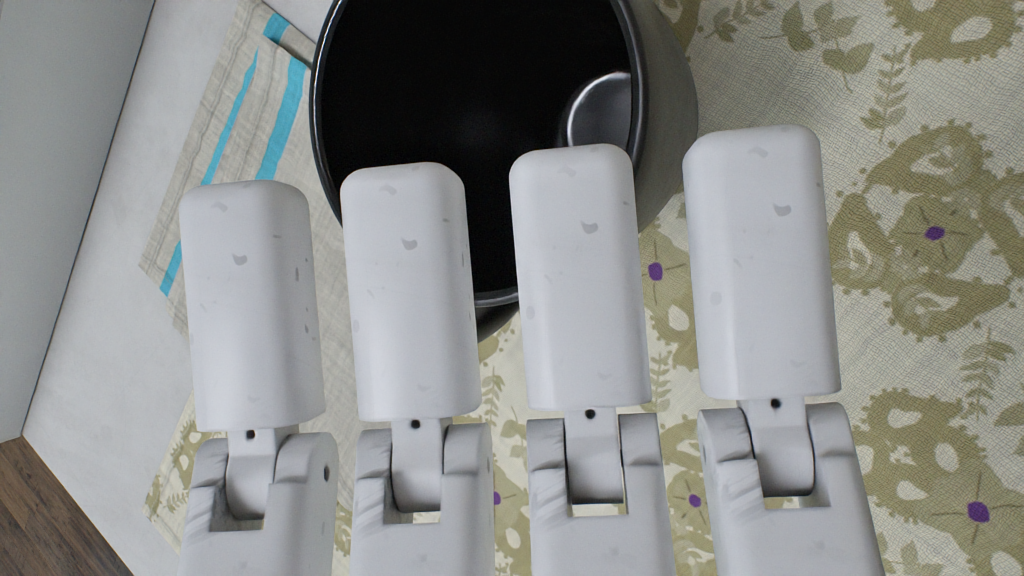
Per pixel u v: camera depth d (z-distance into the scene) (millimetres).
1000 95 205
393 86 204
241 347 84
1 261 396
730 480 76
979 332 216
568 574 74
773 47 231
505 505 305
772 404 81
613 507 283
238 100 348
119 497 449
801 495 80
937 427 225
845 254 230
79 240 427
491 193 234
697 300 82
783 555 72
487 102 238
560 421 84
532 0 210
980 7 204
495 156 243
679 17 244
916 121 216
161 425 418
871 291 228
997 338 214
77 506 2148
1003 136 206
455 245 82
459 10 203
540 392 80
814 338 76
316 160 185
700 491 265
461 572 76
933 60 211
